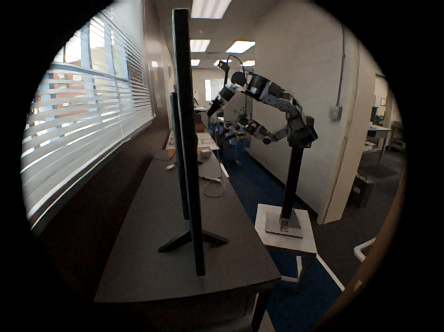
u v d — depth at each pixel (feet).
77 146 1.256
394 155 12.811
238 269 1.418
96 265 1.479
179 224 1.968
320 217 5.881
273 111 8.639
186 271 1.410
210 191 2.638
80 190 1.413
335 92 4.749
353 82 4.049
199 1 6.729
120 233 1.826
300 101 6.463
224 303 1.628
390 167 10.434
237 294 1.336
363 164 11.083
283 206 3.675
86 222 1.443
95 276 1.419
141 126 3.303
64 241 1.104
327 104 5.142
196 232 1.046
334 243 5.093
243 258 1.521
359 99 4.277
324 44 4.761
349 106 4.309
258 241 1.702
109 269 1.395
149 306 1.218
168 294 1.217
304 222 3.986
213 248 1.640
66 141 1.122
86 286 1.238
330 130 5.166
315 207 6.182
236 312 1.763
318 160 5.856
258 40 9.158
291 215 3.696
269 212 4.358
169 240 1.743
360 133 4.731
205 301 1.301
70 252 1.147
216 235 1.683
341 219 6.119
